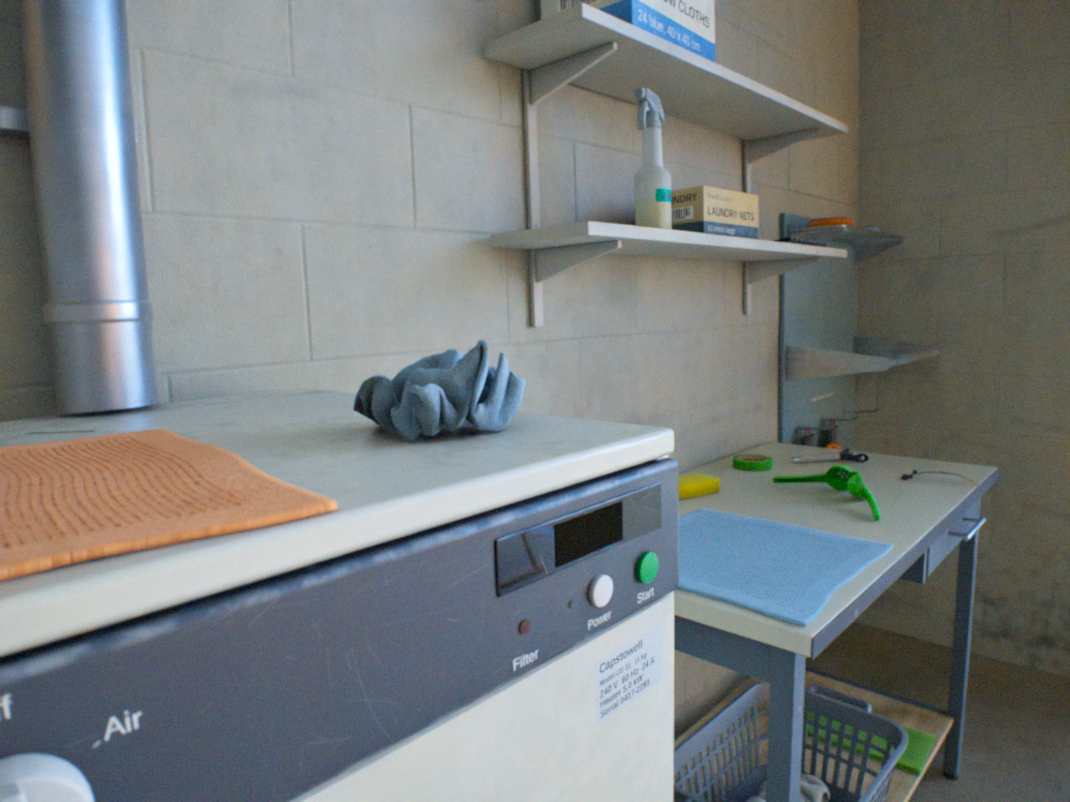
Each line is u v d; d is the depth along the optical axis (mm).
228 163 922
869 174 2528
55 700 249
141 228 758
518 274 1326
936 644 2546
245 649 301
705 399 1853
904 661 2438
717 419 1905
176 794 283
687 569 1116
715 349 1873
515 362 1335
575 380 1465
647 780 557
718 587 1038
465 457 460
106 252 713
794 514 1394
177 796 283
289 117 978
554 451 470
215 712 293
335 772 338
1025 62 2150
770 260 1909
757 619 936
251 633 303
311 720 327
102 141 703
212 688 292
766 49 1980
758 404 2076
